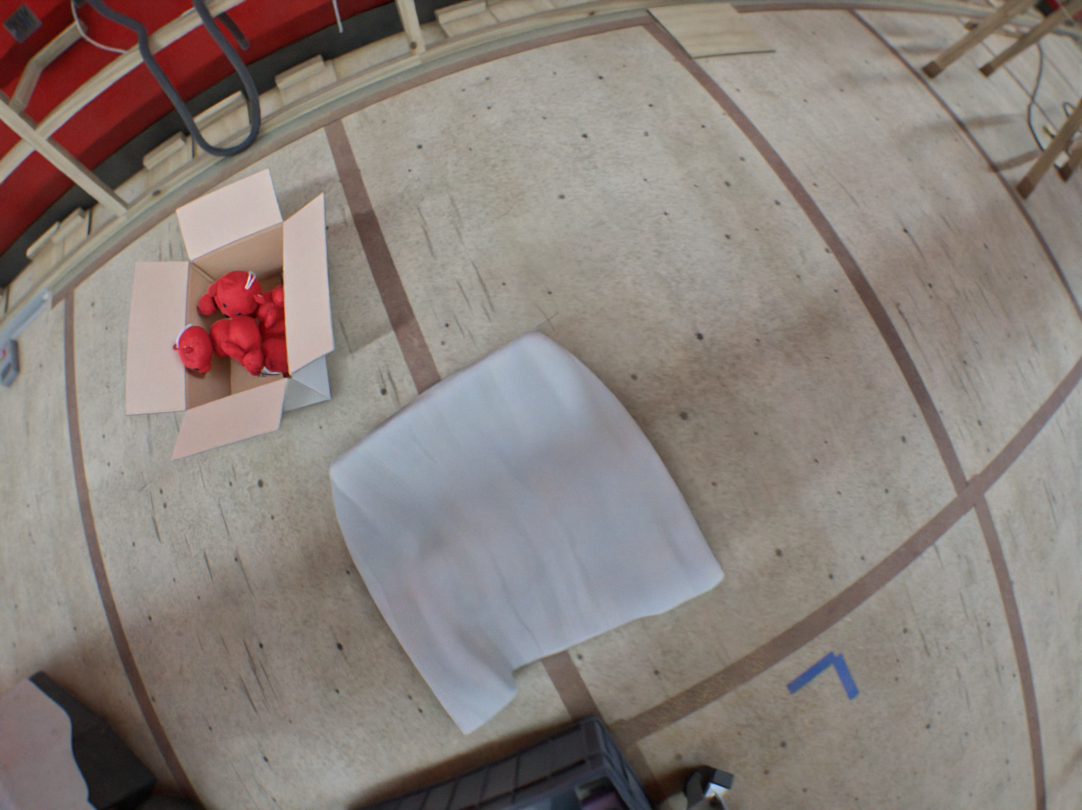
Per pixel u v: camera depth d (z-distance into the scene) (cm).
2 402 81.3
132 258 90.1
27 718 45.4
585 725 67.0
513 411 69.2
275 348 74.8
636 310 86.1
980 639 70.7
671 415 81.8
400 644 72.6
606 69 101.3
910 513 77.5
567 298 86.5
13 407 81.0
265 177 69.9
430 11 103.3
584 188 92.2
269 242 77.2
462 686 63.5
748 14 110.3
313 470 79.2
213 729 66.7
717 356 84.3
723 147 95.7
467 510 70.1
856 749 66.8
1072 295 90.9
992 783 61.1
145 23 62.6
